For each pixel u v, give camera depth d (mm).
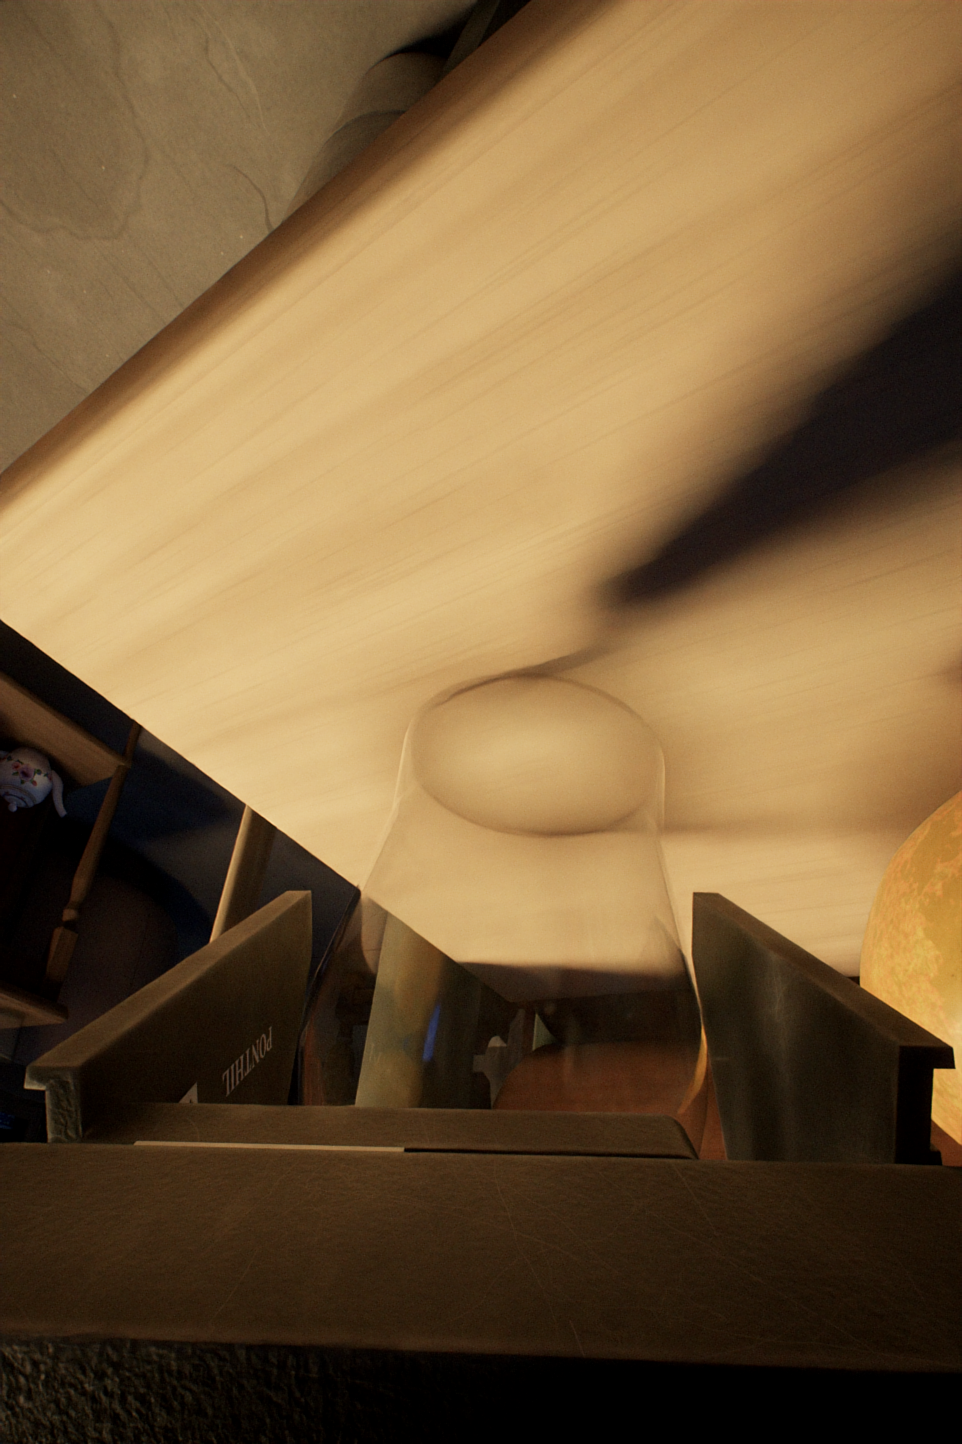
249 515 132
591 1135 65
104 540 142
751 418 105
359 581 140
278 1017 122
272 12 810
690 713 156
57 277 1069
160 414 118
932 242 86
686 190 85
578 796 186
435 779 190
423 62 801
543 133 83
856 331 94
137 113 900
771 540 120
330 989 3487
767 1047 100
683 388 103
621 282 94
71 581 152
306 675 164
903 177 82
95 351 1150
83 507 136
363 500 126
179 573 145
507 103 83
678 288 94
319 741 184
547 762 177
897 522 114
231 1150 55
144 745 2032
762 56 76
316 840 226
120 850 2552
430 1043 280
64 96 898
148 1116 69
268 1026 117
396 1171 52
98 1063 67
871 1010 76
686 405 105
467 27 505
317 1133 65
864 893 203
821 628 133
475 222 91
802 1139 89
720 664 143
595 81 79
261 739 187
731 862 200
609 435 110
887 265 88
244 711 179
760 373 100
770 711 152
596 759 173
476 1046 372
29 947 2187
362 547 134
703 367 101
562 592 135
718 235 88
